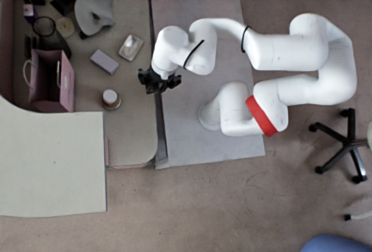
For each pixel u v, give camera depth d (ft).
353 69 2.343
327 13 7.413
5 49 3.263
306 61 2.194
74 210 2.389
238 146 3.903
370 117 7.088
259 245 6.076
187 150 3.774
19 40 3.522
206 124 3.846
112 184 5.789
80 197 2.414
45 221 5.467
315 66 2.216
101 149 2.511
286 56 2.203
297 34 2.251
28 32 3.557
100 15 3.694
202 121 3.844
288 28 7.134
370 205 6.674
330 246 5.663
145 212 5.803
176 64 2.507
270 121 2.696
